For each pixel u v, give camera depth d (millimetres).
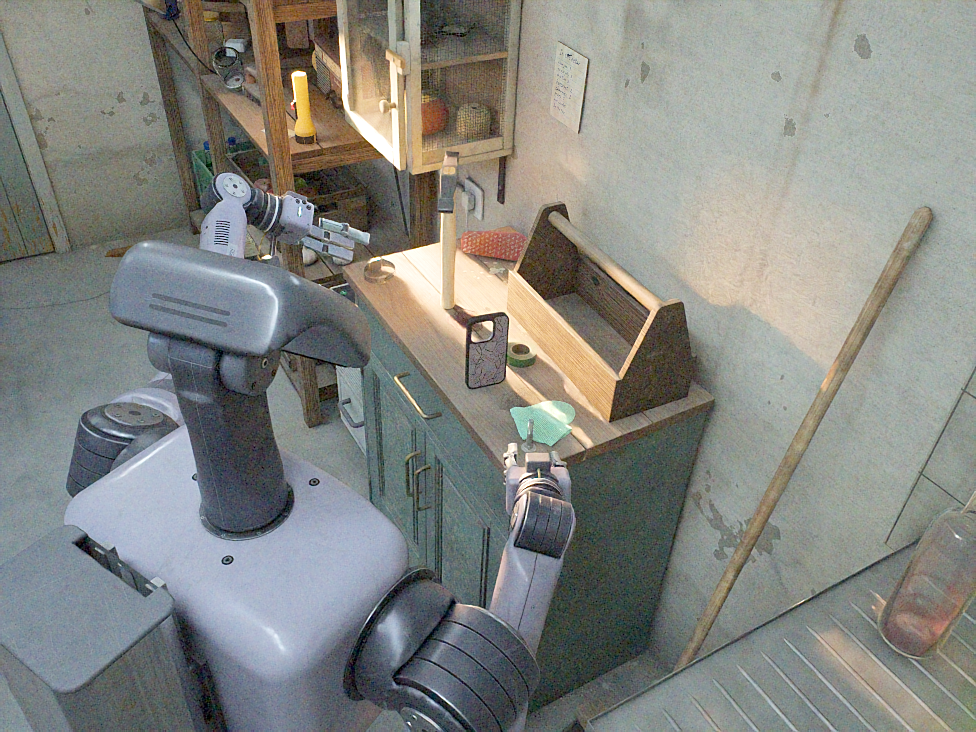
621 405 1426
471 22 1819
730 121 1317
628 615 1860
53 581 612
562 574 1607
